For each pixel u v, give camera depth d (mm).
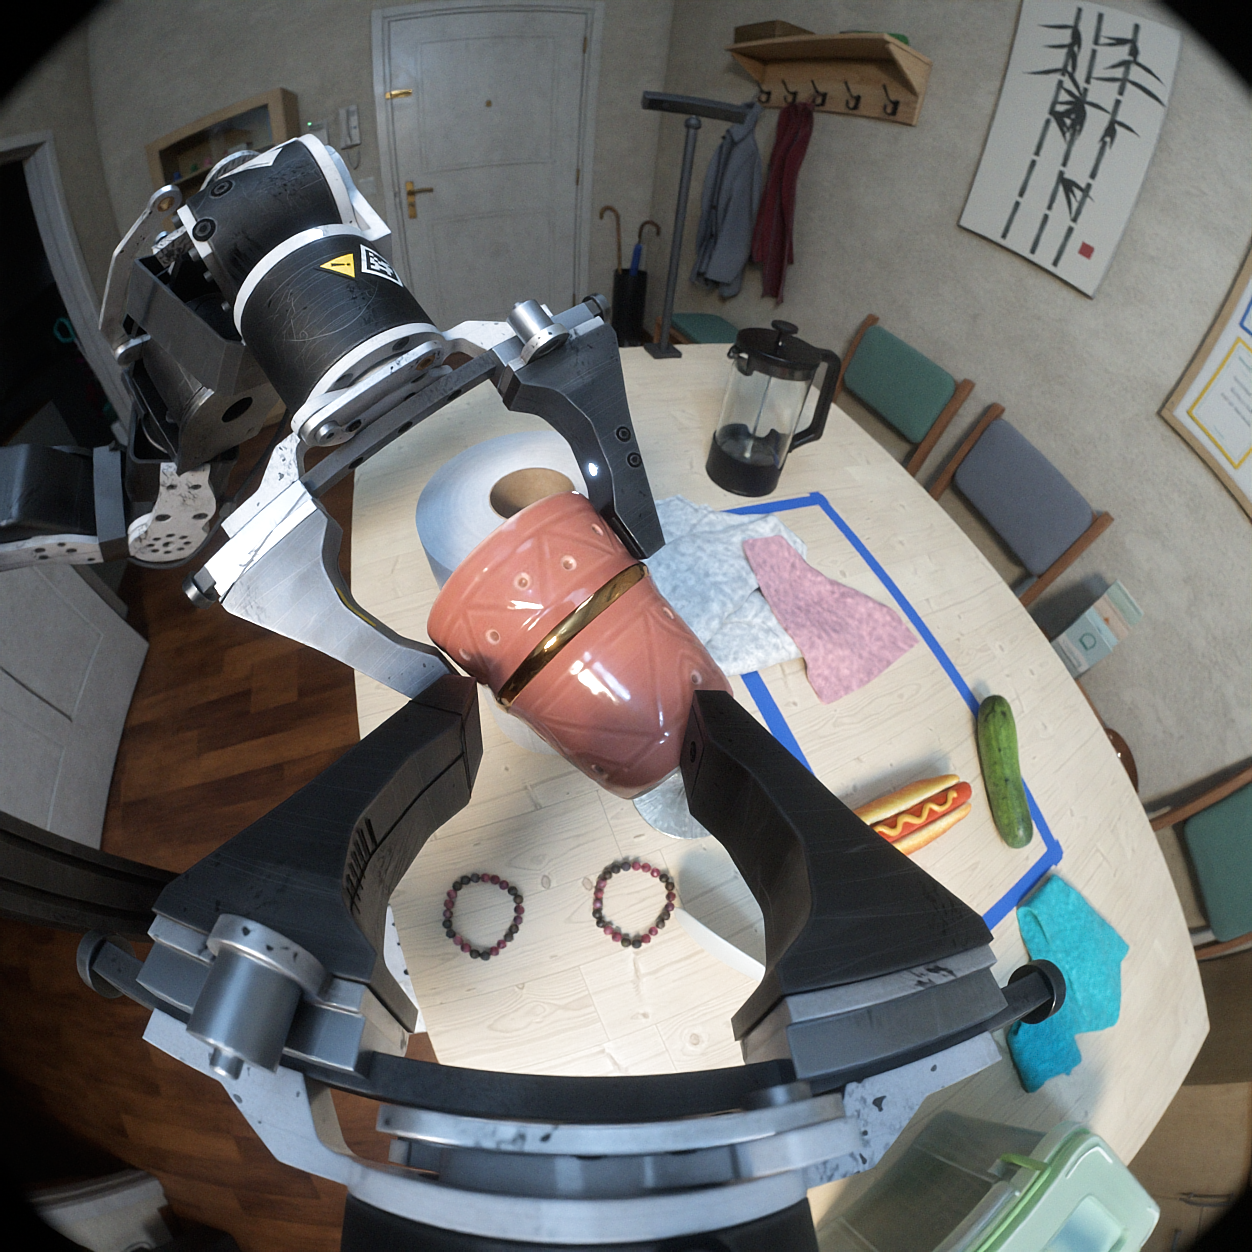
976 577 568
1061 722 445
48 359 1362
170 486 163
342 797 73
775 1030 51
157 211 61
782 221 1238
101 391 1550
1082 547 746
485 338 135
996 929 313
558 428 164
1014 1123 192
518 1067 250
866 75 630
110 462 168
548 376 138
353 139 1174
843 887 67
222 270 88
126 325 101
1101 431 660
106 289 69
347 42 710
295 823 65
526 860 341
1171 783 612
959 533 619
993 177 561
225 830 961
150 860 849
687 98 416
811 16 584
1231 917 333
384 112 1127
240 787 1037
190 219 67
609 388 147
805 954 56
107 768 926
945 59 416
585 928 316
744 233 1428
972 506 1093
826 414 551
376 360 109
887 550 573
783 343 455
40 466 118
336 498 1694
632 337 2550
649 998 289
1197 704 546
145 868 216
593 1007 282
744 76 998
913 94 570
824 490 630
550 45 1078
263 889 52
